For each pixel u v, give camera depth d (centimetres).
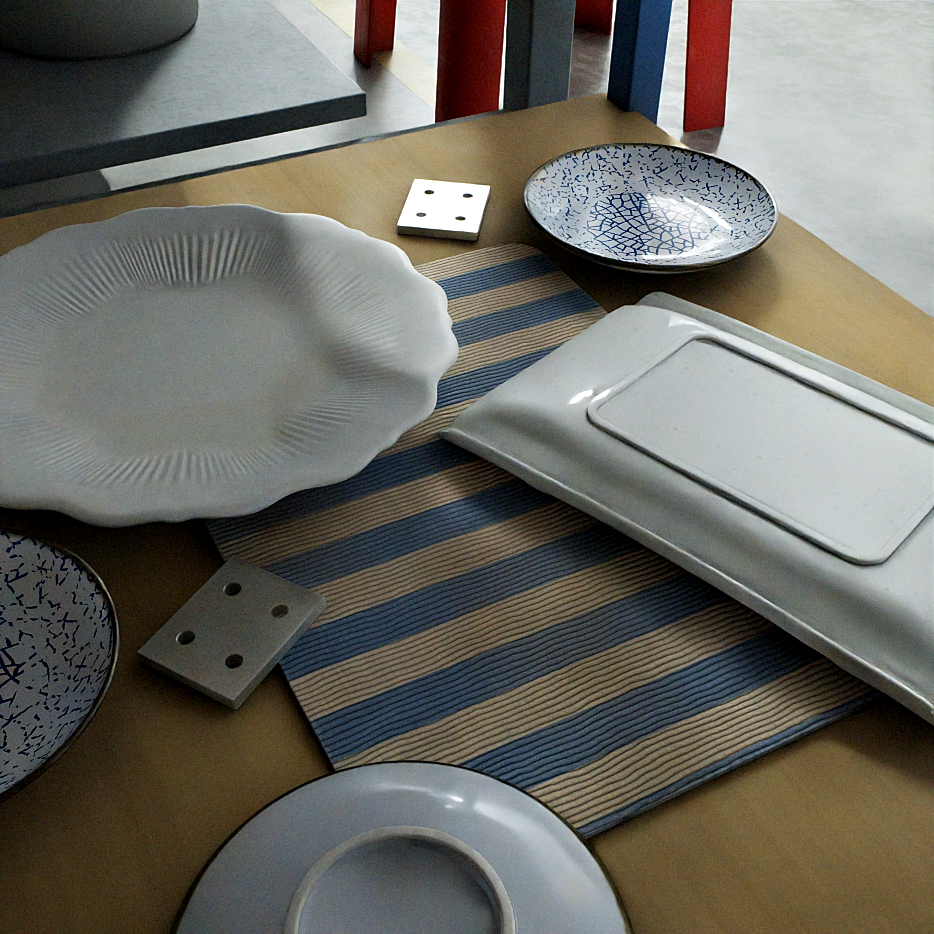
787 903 42.2
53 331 65.0
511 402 59.4
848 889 42.7
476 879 40.1
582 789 45.2
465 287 71.1
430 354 61.7
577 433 57.1
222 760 46.2
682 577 53.6
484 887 39.8
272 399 61.1
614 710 48.0
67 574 50.5
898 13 164.4
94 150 86.8
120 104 91.7
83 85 94.1
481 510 56.6
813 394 59.9
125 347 64.2
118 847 43.3
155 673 49.3
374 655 49.8
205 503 52.8
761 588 51.6
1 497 52.8
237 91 93.9
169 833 43.8
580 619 51.6
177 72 96.3
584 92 143.1
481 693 48.5
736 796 45.5
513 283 71.5
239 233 71.2
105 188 123.0
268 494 53.3
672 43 155.0
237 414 60.2
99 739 46.8
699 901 42.2
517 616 51.6
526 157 84.5
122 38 97.2
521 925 38.9
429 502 56.9
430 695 48.3
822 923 41.7
